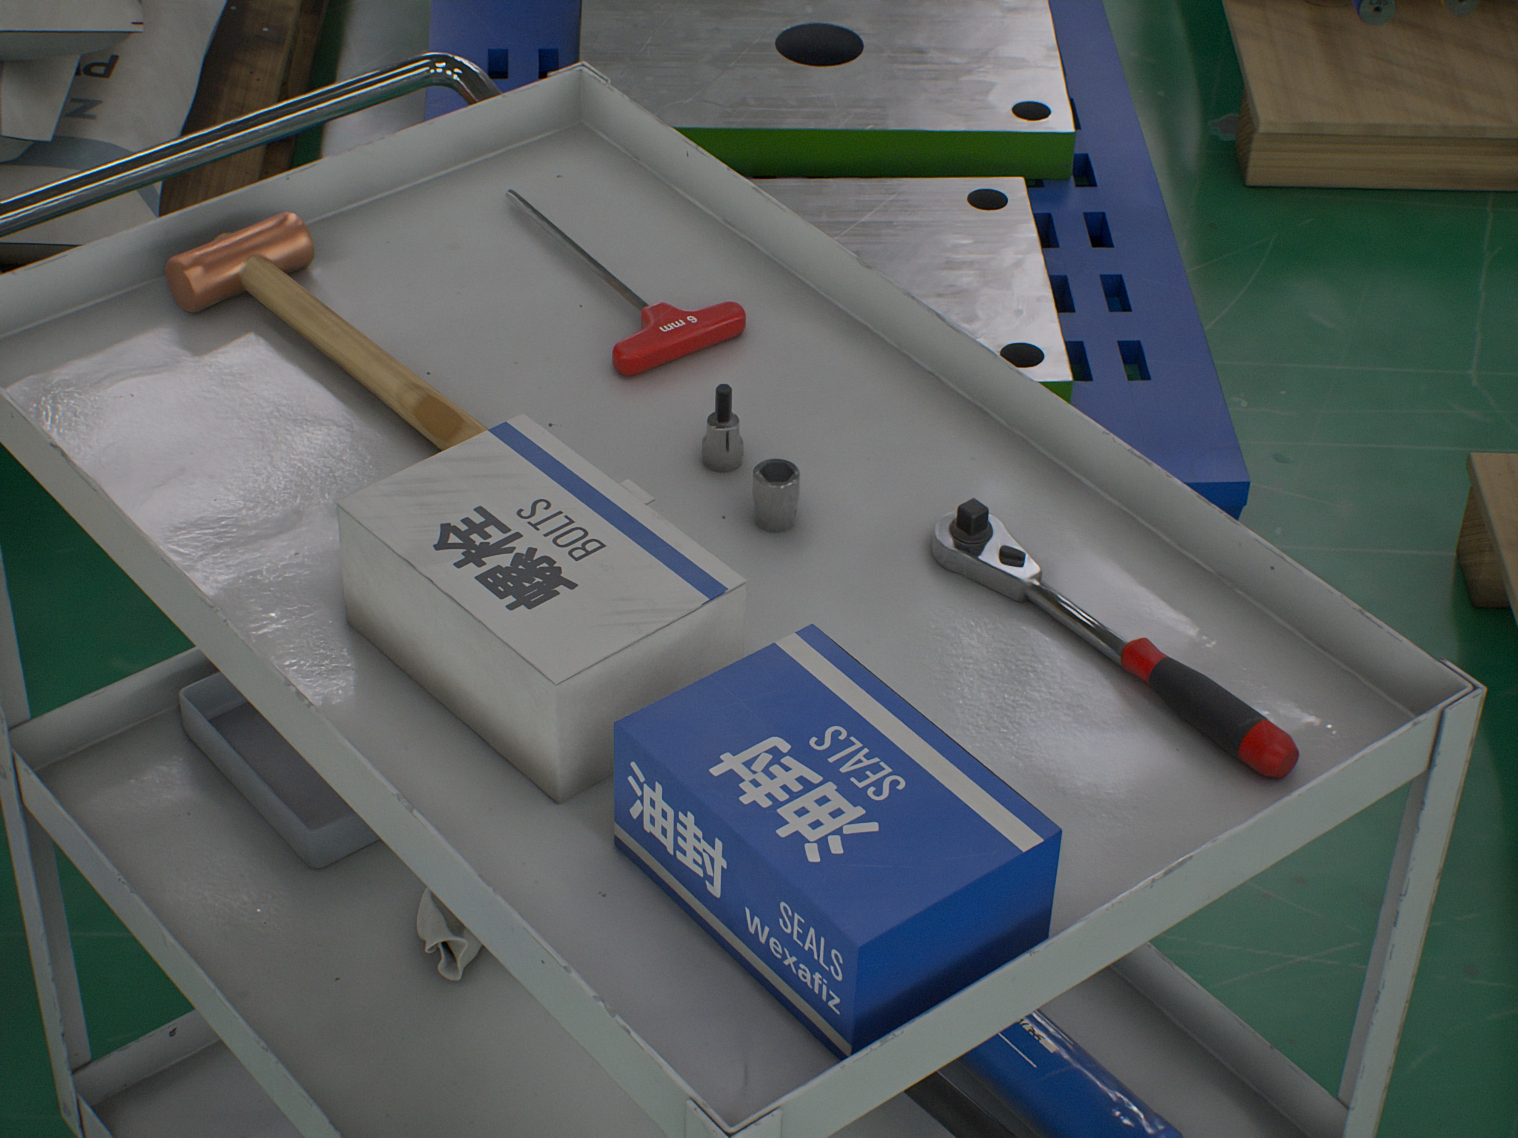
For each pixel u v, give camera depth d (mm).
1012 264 2935
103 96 3004
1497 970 2477
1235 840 1373
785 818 1309
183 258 1727
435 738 1461
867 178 3054
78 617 2784
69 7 2768
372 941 1809
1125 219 3117
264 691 1459
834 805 1316
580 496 1486
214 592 1544
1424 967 2478
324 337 1692
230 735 1944
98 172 1788
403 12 3714
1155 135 3527
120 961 2444
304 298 1712
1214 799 1442
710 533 1594
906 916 1264
